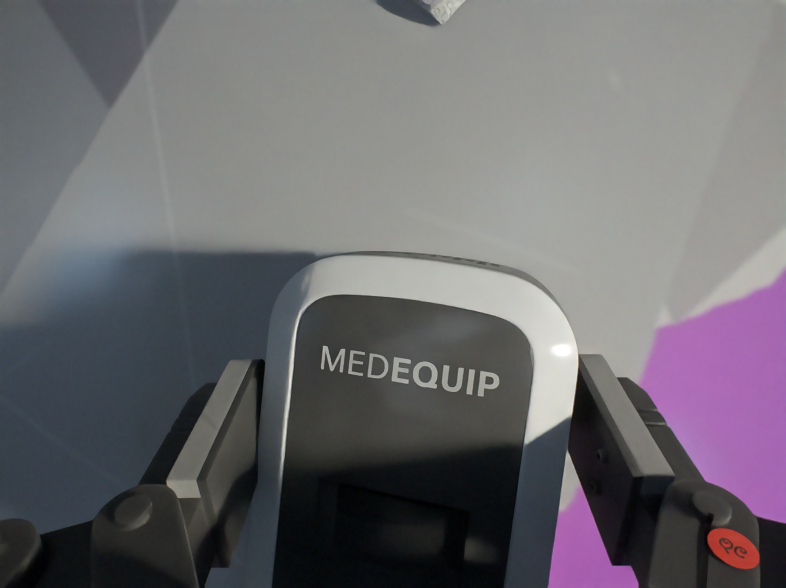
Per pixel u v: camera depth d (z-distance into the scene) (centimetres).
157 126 17.4
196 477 8.4
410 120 15.5
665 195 14.0
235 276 16.9
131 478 18.1
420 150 15.4
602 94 14.3
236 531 9.7
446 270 10.0
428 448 9.9
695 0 13.7
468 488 9.7
